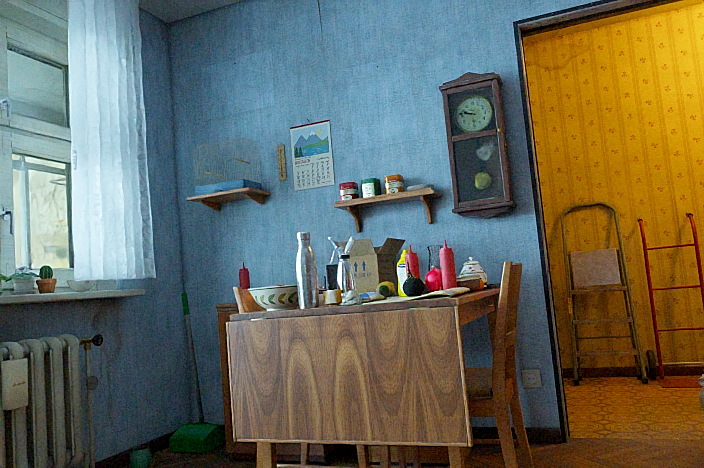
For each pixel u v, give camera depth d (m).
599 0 2.755
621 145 4.266
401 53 3.118
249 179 3.404
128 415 3.041
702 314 4.014
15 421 2.280
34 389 2.376
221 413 3.422
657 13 4.223
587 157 4.350
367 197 2.972
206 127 3.574
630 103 4.259
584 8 2.777
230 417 2.855
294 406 1.858
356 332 1.791
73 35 2.695
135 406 3.094
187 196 3.600
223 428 3.394
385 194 2.936
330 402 1.811
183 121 3.643
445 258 2.143
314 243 3.252
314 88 3.305
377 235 3.113
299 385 1.855
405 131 3.085
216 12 3.592
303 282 1.925
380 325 1.763
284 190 3.343
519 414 2.085
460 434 1.655
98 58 2.868
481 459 2.569
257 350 1.920
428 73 3.055
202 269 3.528
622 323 4.200
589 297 4.292
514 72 2.887
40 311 2.626
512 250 2.844
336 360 1.811
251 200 3.423
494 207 2.756
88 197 2.672
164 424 3.282
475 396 1.788
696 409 3.100
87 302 2.877
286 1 3.407
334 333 1.819
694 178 4.077
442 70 3.027
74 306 2.802
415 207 3.042
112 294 2.837
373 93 3.167
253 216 3.412
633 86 4.257
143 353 3.193
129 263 2.989
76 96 2.651
